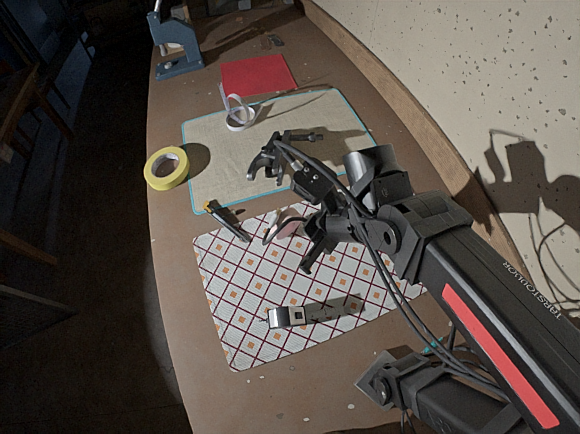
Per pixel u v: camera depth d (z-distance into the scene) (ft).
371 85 2.699
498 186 1.606
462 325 0.544
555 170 1.120
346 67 2.850
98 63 8.444
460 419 0.599
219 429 1.315
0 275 4.269
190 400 1.391
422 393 0.830
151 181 2.013
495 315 0.439
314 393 1.435
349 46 2.818
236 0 4.056
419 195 0.776
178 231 1.909
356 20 2.560
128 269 4.738
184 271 1.776
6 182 5.776
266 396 1.425
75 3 6.764
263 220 1.945
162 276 1.754
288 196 2.043
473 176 1.807
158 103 2.573
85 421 3.342
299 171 1.108
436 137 2.040
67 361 3.814
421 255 0.722
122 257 4.845
